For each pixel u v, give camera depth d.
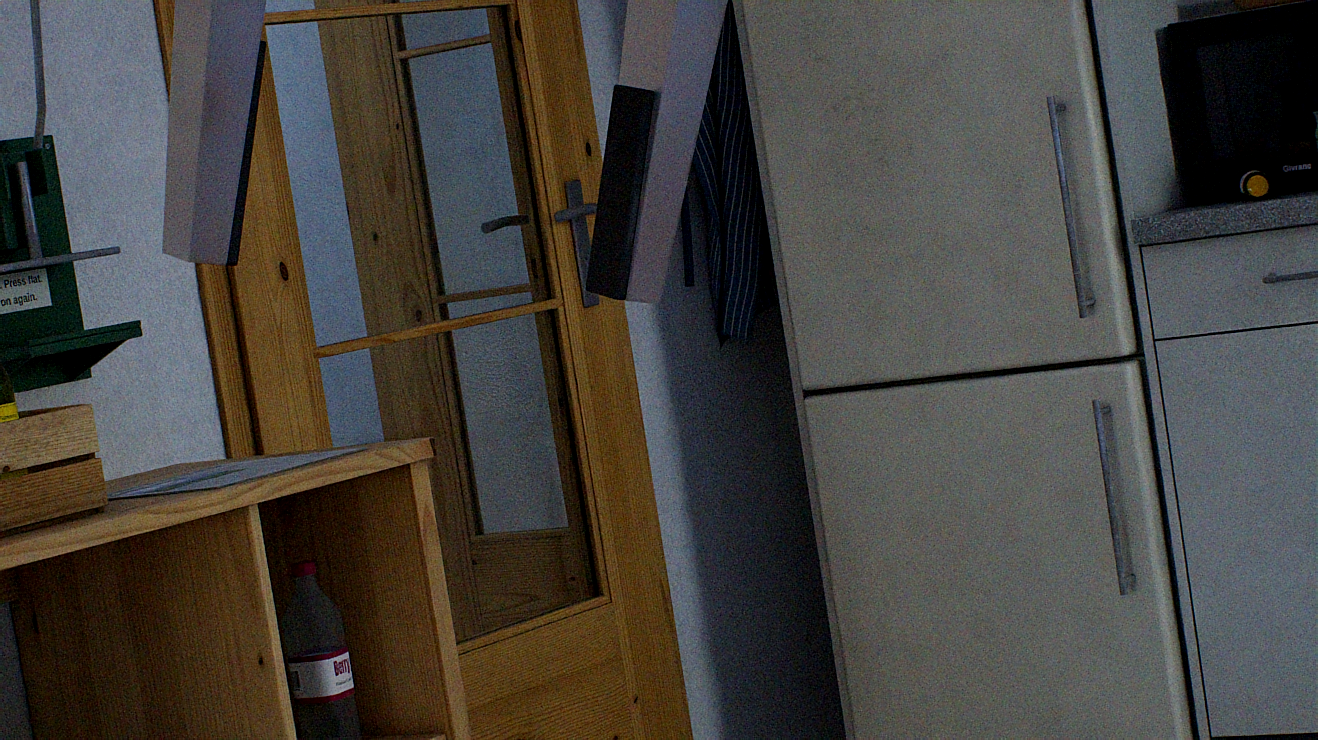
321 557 4.238
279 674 3.885
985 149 4.965
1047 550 5.002
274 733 3.897
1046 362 4.960
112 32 4.392
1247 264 4.782
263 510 4.284
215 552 3.910
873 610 5.195
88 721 4.074
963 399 5.048
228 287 4.520
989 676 5.091
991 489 5.043
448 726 4.158
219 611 3.920
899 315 5.092
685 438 5.456
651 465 5.365
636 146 0.483
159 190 4.442
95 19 4.366
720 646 5.484
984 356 5.017
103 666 4.045
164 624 3.975
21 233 4.142
